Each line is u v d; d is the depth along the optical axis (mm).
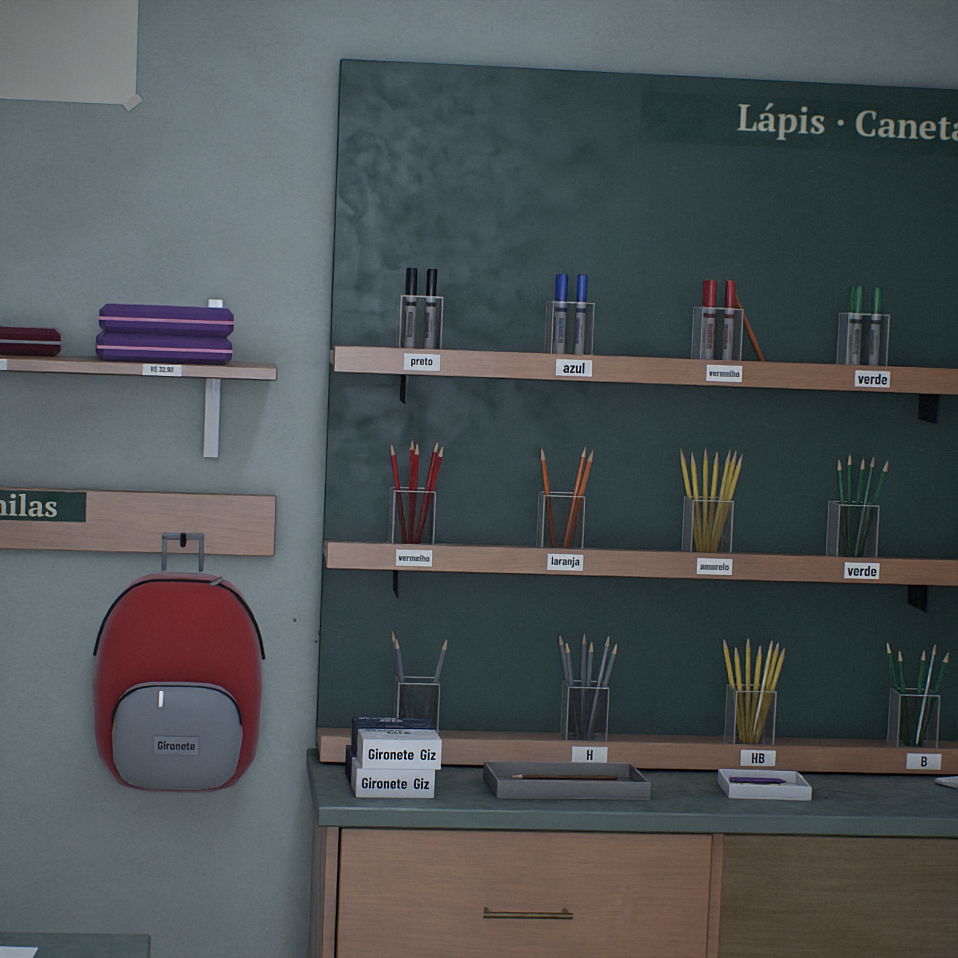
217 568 4121
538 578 4158
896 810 3842
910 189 4163
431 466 4085
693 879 3781
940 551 4226
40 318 4053
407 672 4150
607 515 4160
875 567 4070
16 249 4039
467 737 4106
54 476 4079
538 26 4094
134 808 4143
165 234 4062
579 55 4105
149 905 4161
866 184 4155
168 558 4111
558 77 4085
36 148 4028
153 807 4146
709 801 3851
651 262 4129
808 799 3886
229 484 4110
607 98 4096
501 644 4162
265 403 4104
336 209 4067
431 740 3782
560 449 4142
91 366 3871
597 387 4139
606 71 4112
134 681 3962
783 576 4056
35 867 4135
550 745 4041
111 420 4080
